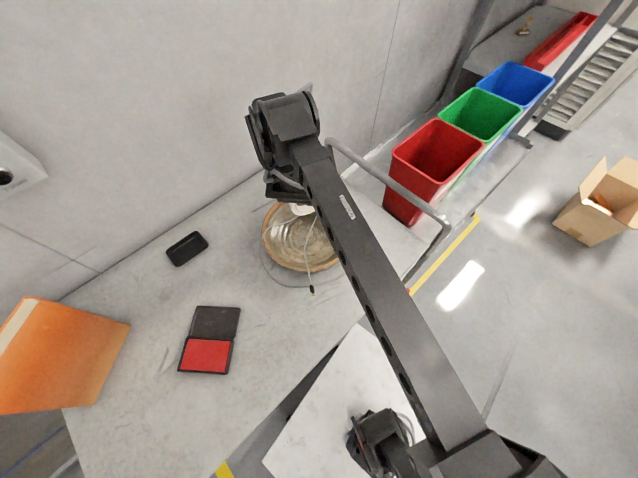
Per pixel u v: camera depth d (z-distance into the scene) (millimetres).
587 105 1798
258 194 827
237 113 682
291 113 293
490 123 1037
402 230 752
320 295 661
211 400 554
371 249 228
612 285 1468
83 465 506
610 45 1579
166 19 464
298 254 698
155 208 695
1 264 533
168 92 540
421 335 194
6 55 371
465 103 1043
